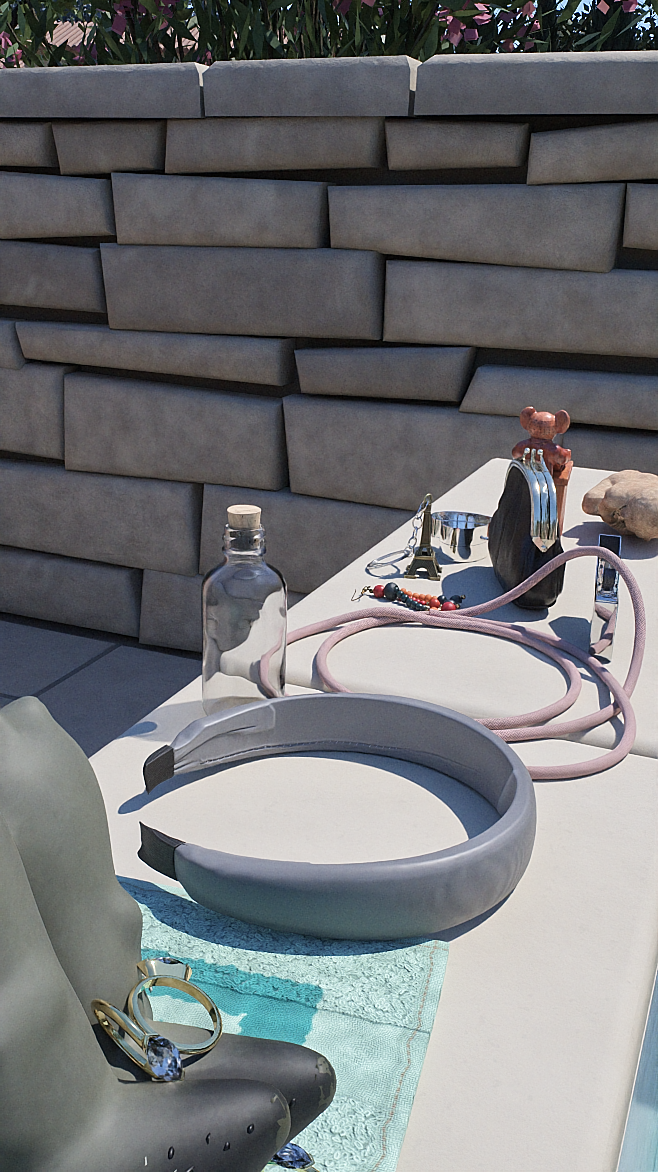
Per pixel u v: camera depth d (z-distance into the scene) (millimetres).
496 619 648
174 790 448
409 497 1654
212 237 1656
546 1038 319
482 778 445
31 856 207
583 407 1508
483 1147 281
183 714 515
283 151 1570
